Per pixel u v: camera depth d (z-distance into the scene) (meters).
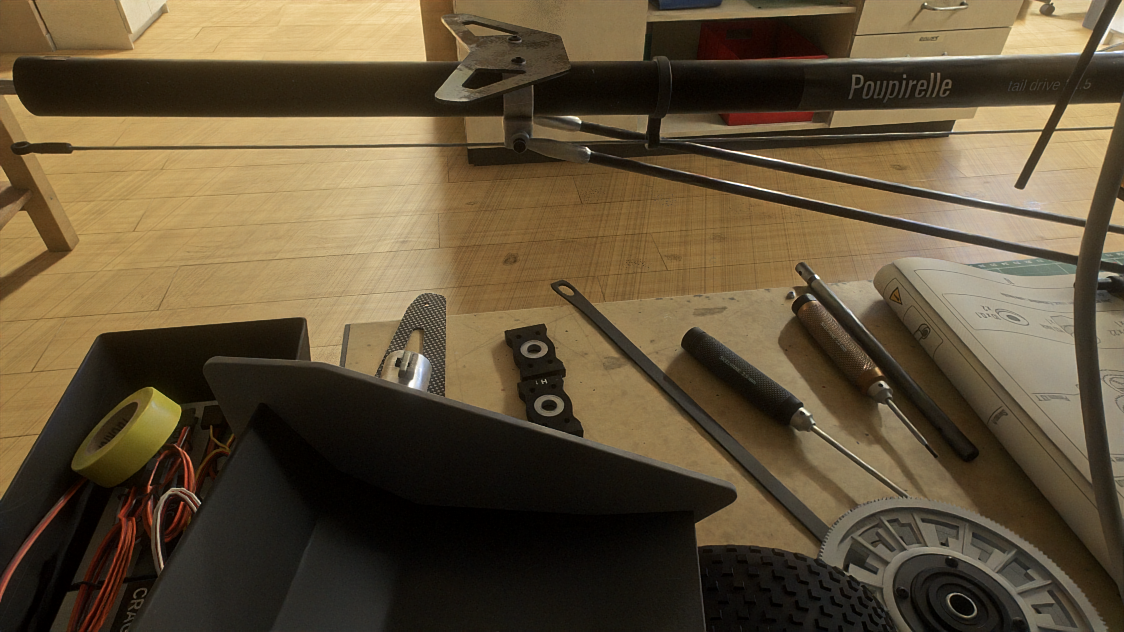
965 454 0.410
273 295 1.760
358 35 3.386
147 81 0.263
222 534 0.112
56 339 1.618
